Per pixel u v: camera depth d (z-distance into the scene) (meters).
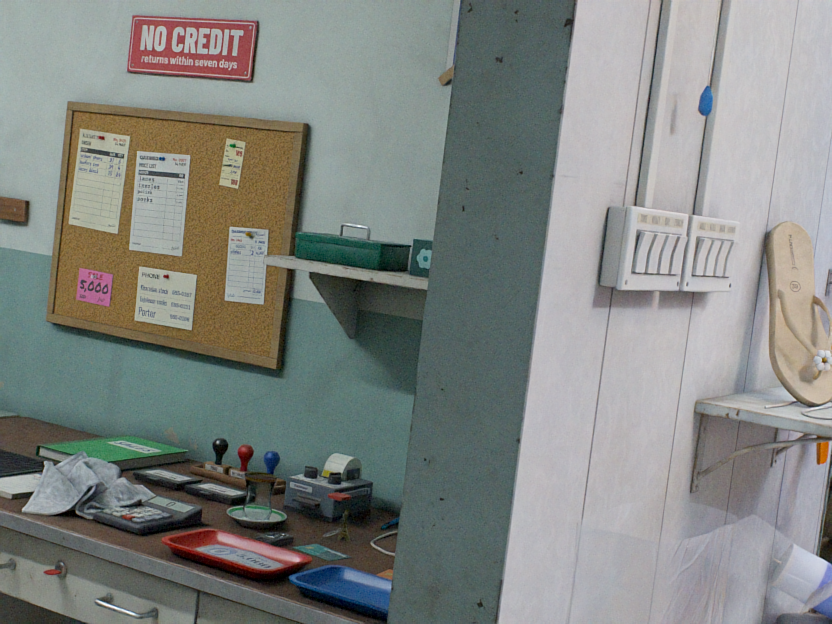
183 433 2.941
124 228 3.003
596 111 1.442
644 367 1.653
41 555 2.319
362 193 2.700
